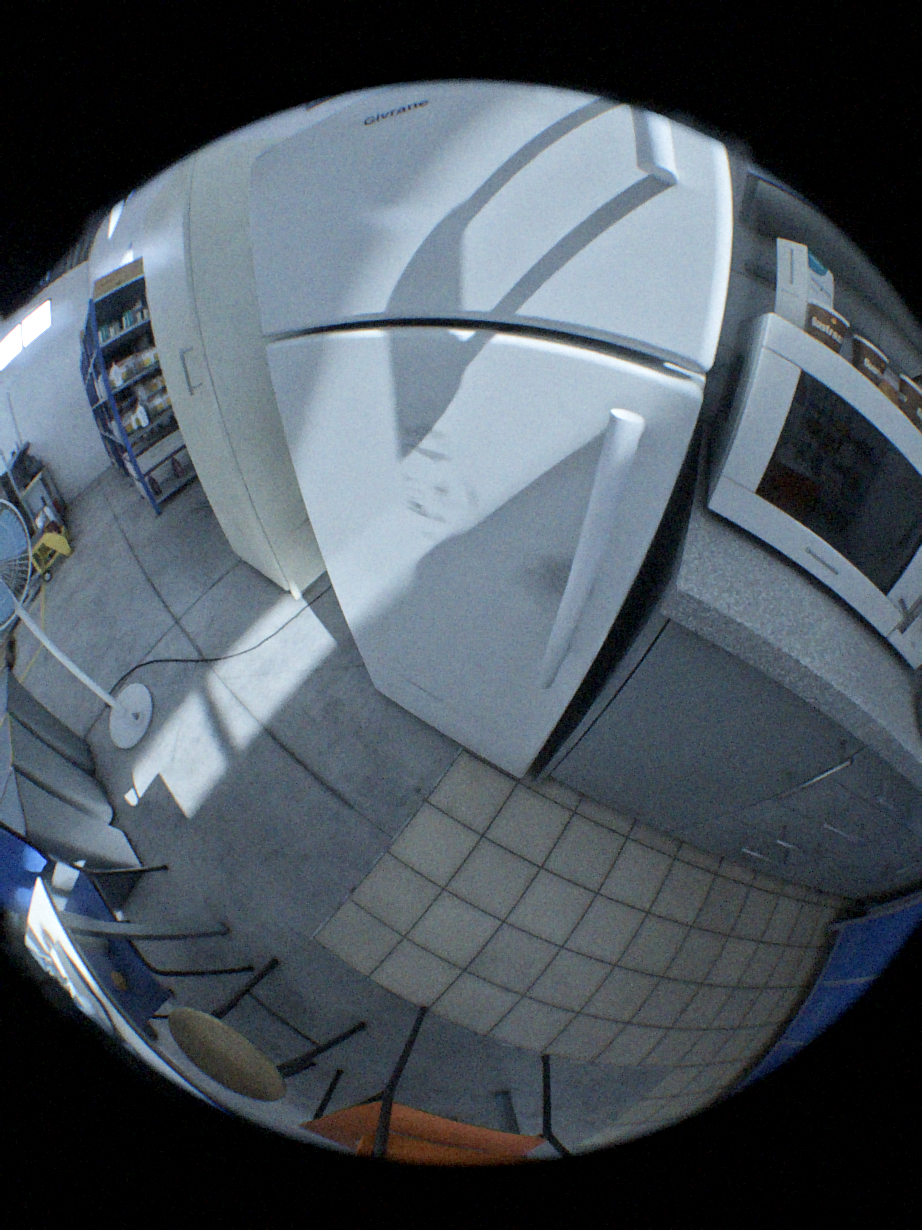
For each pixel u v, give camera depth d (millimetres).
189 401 784
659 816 724
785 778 380
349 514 540
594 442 260
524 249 156
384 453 403
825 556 260
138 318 981
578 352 210
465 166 95
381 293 236
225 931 637
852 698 204
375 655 930
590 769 740
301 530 1308
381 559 580
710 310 126
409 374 301
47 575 1636
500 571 441
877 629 236
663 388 193
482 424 307
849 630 255
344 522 565
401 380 311
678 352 166
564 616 339
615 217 102
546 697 587
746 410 234
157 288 408
